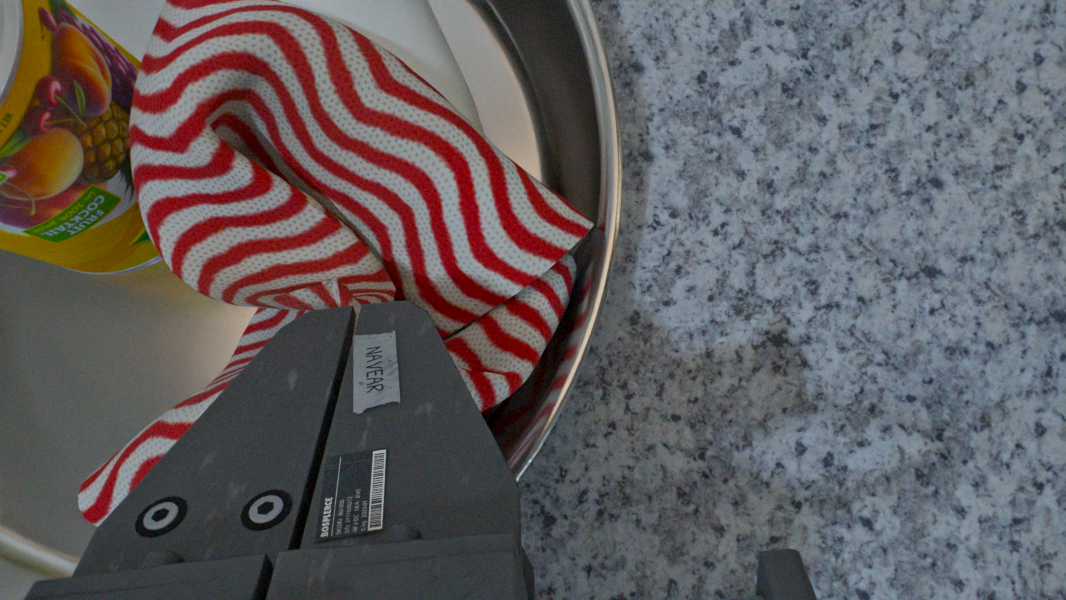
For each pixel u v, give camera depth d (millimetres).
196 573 112
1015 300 275
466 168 207
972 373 272
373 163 207
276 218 212
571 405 276
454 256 214
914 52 289
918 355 273
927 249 278
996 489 266
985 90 286
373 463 135
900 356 273
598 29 234
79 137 213
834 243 280
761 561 111
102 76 220
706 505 269
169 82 191
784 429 272
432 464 133
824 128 286
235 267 211
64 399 276
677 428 273
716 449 272
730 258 281
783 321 277
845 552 265
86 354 278
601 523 270
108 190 234
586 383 277
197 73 190
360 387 151
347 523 124
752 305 278
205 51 189
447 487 129
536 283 222
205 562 113
